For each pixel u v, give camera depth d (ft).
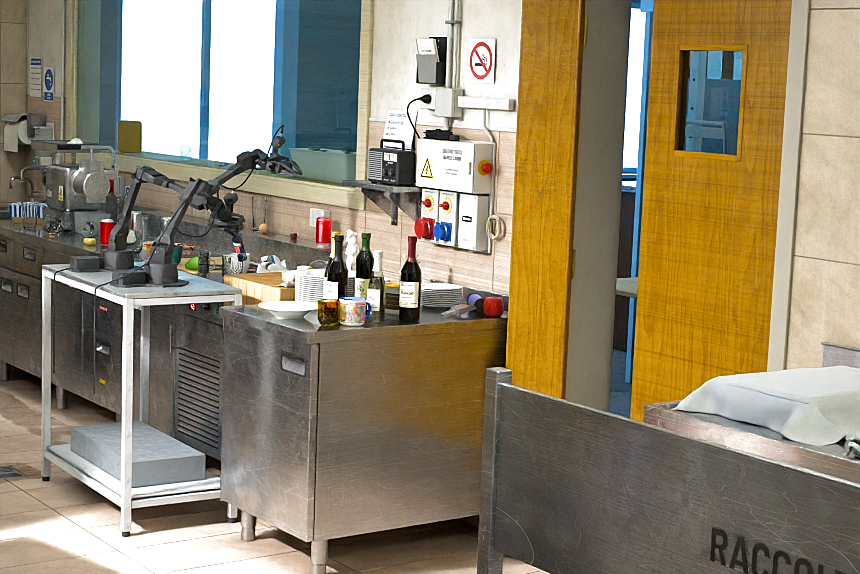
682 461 6.734
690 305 17.167
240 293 19.470
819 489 6.122
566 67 17.856
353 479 17.722
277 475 17.912
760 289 16.325
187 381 21.591
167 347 22.047
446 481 18.513
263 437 18.134
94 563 17.997
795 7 15.326
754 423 13.358
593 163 18.237
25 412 25.682
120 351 23.342
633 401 17.984
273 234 23.520
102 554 18.344
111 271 20.549
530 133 18.124
